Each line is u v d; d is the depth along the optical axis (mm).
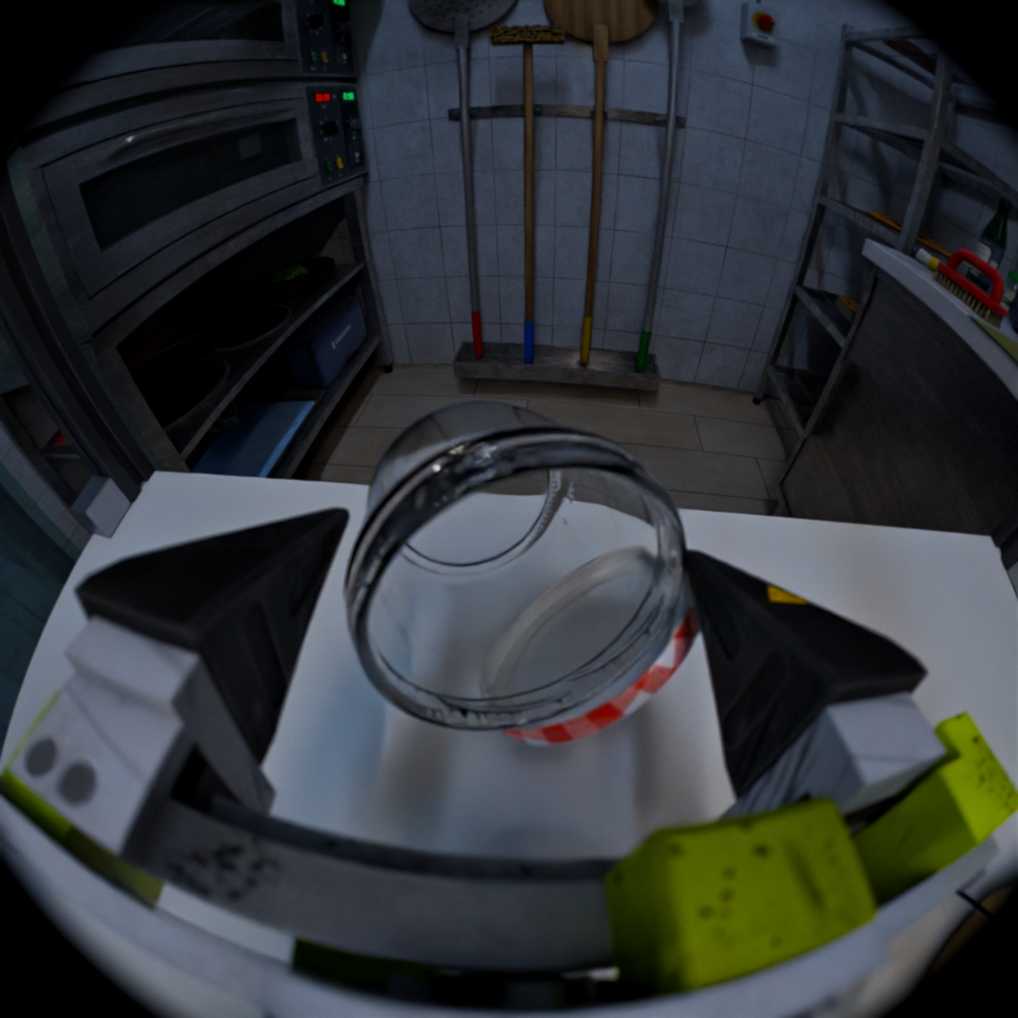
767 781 54
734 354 1528
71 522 952
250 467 1101
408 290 1506
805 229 1067
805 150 849
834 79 610
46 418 802
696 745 172
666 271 1325
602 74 778
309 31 543
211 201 554
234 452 1147
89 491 239
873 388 646
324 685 194
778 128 823
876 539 241
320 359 1264
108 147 278
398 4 638
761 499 1267
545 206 1206
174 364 965
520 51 784
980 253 409
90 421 219
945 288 408
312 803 155
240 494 279
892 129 477
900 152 703
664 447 1418
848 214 781
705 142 935
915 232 558
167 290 547
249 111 487
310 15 507
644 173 1064
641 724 181
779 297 1296
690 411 1547
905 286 468
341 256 1395
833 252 1095
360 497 274
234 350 962
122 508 265
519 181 1145
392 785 164
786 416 1545
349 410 1590
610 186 1120
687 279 1331
